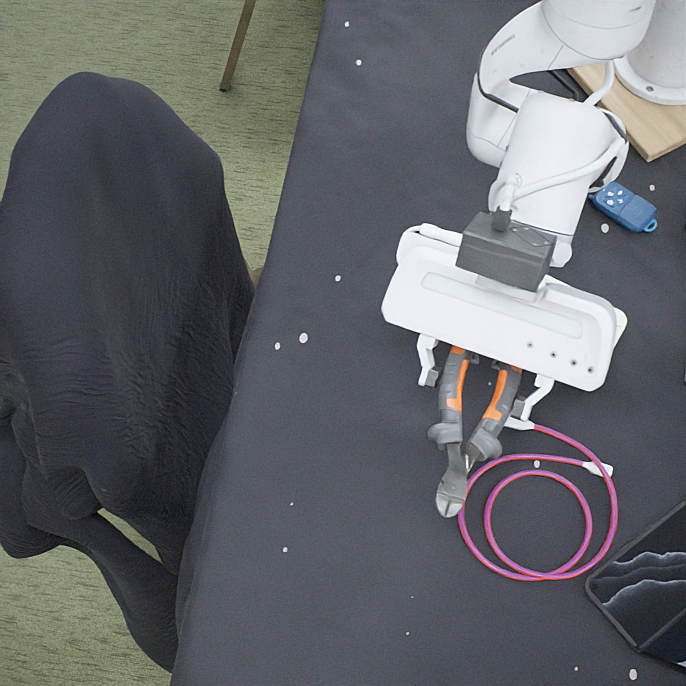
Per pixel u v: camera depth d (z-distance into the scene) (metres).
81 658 1.668
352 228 1.140
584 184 0.889
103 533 1.184
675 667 0.873
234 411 1.042
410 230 0.953
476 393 1.048
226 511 0.992
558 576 0.954
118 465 1.025
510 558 0.971
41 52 2.253
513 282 0.828
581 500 0.991
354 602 0.955
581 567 0.962
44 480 1.151
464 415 1.038
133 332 1.080
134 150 1.078
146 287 1.111
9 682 1.653
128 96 1.084
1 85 2.213
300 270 1.114
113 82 1.073
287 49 2.243
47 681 1.652
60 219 0.950
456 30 1.269
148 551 1.745
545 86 1.227
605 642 0.935
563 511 0.991
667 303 1.091
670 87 1.190
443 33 1.267
